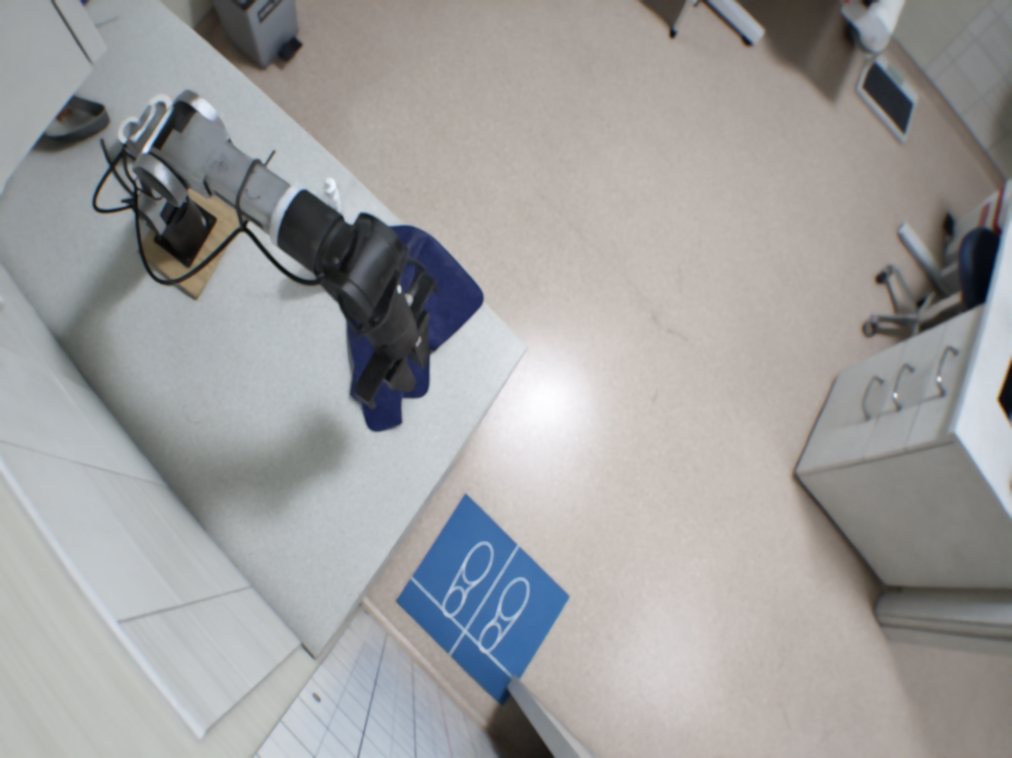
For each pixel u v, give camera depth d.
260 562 0.892
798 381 1.871
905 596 1.640
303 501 0.907
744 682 1.719
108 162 0.995
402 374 0.714
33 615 0.359
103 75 1.025
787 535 1.791
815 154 2.013
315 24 2.063
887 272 1.882
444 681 1.722
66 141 0.994
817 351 1.889
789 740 1.687
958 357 1.215
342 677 0.901
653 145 1.998
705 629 1.746
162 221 0.825
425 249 0.966
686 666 1.729
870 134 2.039
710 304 1.909
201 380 0.934
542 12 2.081
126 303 0.954
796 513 1.802
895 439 1.335
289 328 0.948
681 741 1.693
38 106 0.414
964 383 1.123
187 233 0.905
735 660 1.731
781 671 1.723
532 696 1.499
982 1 1.588
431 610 1.751
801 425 1.848
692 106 2.029
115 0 1.055
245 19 1.783
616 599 1.761
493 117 2.004
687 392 1.861
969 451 1.078
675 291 1.914
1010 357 1.115
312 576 0.890
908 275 1.944
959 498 1.198
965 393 1.104
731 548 1.785
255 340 0.945
